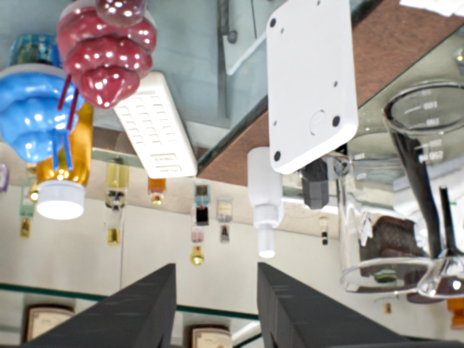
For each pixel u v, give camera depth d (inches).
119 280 70.00
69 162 24.06
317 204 33.86
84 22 21.08
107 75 21.00
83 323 6.06
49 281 67.47
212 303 72.78
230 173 33.68
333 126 20.66
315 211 74.79
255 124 30.12
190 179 68.62
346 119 20.41
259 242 30.54
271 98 23.18
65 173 27.03
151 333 6.38
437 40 25.59
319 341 5.73
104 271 69.74
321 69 21.63
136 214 72.92
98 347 5.63
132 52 21.21
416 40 25.58
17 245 67.48
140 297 6.63
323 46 21.79
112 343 5.70
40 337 5.78
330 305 6.43
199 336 62.16
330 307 6.39
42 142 23.87
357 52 26.11
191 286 72.55
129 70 21.37
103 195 71.25
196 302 72.18
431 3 23.84
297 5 23.20
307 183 32.25
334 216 75.85
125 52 21.14
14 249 67.25
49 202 26.72
